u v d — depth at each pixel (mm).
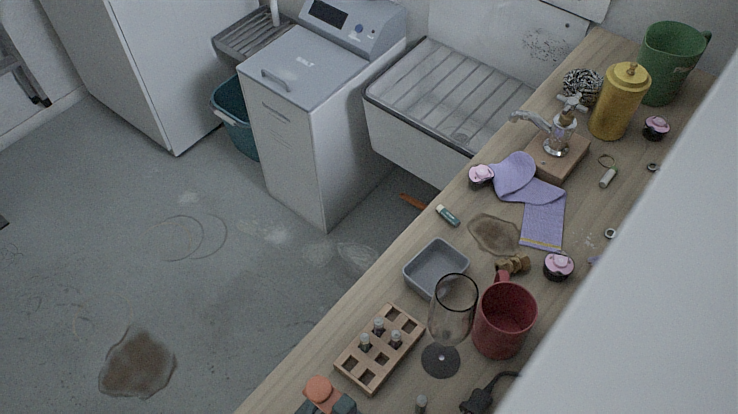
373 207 2107
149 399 1692
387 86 1666
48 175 2221
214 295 1898
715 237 111
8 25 2080
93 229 2064
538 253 951
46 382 1726
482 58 1632
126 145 2310
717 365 96
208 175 2209
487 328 782
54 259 1989
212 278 1937
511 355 831
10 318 1855
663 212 115
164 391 1706
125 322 1843
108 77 2082
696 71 1219
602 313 102
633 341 99
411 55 1691
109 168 2238
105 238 2040
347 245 2009
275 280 1929
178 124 2147
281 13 2113
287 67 1644
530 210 999
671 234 112
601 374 95
